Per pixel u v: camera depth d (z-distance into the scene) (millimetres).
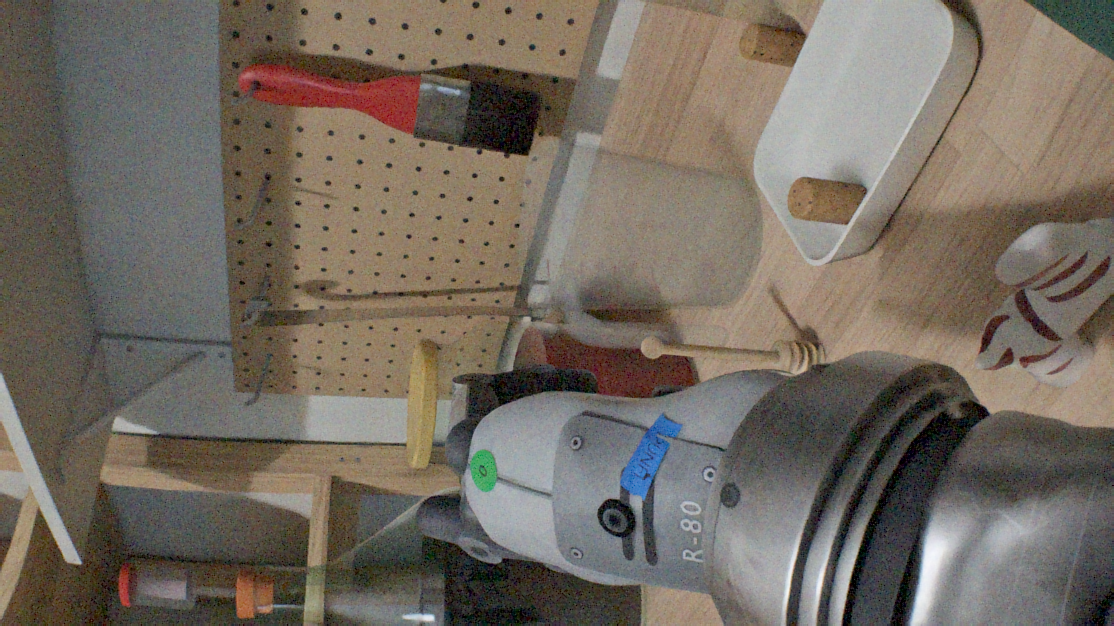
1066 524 88
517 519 169
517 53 578
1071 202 267
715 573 124
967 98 328
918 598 100
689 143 617
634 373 553
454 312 681
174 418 832
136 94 567
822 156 433
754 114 519
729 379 151
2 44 431
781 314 469
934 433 113
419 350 560
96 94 559
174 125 592
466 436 183
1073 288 216
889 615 101
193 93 576
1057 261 207
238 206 636
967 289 324
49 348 588
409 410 599
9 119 460
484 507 177
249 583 599
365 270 704
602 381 542
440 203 664
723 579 122
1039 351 233
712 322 555
